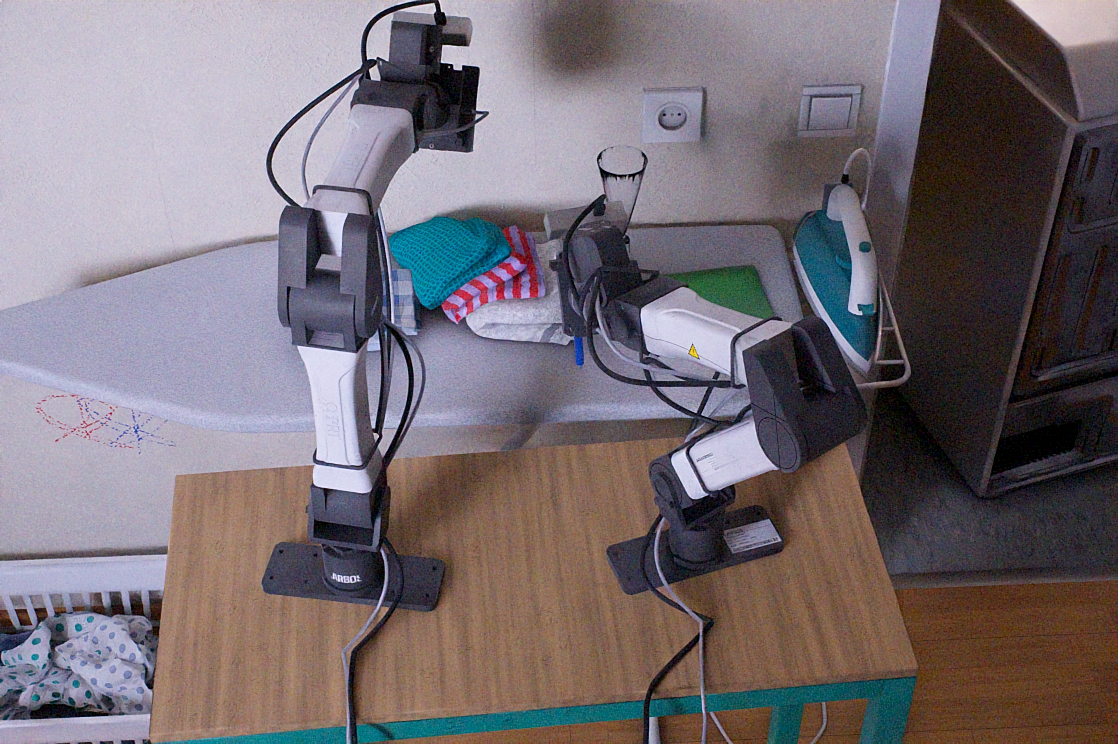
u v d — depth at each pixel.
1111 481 3.178
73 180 2.259
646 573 1.823
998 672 2.832
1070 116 2.544
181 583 1.824
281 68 2.158
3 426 2.564
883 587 1.821
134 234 2.327
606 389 2.072
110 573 2.720
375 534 1.751
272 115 2.206
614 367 2.104
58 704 2.618
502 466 1.962
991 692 2.800
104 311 2.187
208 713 1.692
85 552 2.771
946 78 2.845
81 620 2.700
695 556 1.819
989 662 2.848
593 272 1.720
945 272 3.008
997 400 2.934
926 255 3.064
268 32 2.120
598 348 2.132
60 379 2.093
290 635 1.769
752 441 1.609
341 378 1.627
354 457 1.693
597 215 1.817
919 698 2.790
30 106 2.176
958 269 2.959
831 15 2.149
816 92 2.219
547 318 2.123
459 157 2.269
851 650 1.755
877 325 2.138
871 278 2.086
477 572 1.837
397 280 2.194
